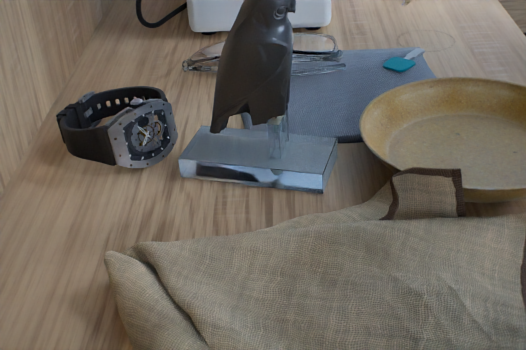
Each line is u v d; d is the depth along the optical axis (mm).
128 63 654
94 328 371
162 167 500
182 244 376
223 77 450
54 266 415
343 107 558
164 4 784
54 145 534
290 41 432
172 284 357
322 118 545
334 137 520
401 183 434
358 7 745
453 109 532
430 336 332
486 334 335
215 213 451
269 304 356
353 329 339
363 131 476
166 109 501
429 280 364
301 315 349
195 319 341
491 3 735
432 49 645
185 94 595
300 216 424
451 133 509
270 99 449
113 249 425
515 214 415
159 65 647
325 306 351
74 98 599
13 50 503
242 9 427
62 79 608
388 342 331
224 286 363
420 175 423
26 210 464
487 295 360
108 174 496
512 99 522
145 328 340
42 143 538
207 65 641
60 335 368
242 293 361
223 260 374
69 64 629
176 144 526
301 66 626
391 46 656
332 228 388
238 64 438
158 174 493
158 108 494
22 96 516
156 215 452
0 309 387
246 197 464
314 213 428
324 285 364
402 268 377
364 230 388
